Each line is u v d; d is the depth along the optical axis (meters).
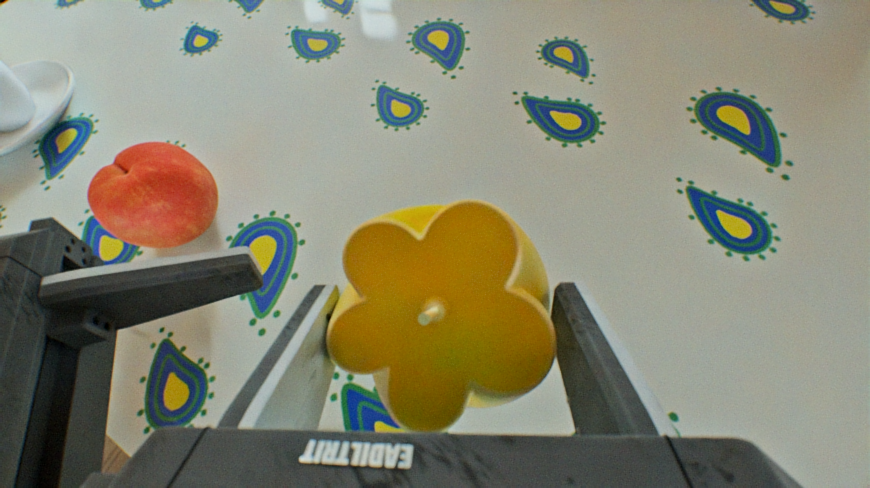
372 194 0.326
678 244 0.277
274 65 0.429
